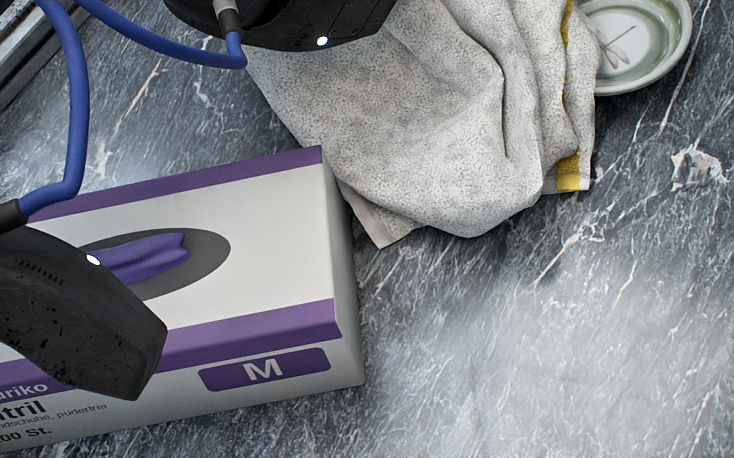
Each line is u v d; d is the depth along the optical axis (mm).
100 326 559
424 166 876
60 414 851
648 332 836
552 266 872
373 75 913
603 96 930
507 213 857
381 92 914
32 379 822
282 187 857
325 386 851
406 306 877
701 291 843
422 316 872
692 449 794
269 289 821
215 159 966
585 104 896
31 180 989
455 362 851
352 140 895
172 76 1013
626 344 835
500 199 851
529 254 879
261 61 896
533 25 911
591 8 956
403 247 900
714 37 937
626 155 903
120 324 574
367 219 899
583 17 946
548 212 892
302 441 844
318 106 897
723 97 911
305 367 834
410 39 891
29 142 1007
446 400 839
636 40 937
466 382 843
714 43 934
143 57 1028
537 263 875
